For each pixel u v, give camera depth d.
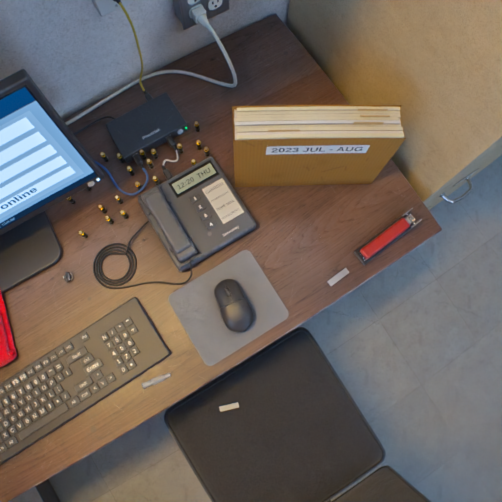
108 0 0.680
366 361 1.529
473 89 0.646
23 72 0.478
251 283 0.838
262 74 0.962
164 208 0.805
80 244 0.852
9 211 0.703
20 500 1.181
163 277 0.840
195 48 0.984
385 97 0.877
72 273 0.837
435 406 1.494
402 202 0.894
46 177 0.679
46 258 0.829
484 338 1.560
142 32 0.842
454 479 1.429
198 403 1.045
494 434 1.471
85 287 0.831
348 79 0.966
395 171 0.911
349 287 0.846
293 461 1.012
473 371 1.528
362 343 1.545
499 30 0.538
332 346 1.540
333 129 0.695
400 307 1.581
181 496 1.397
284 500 0.988
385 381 1.513
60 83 0.835
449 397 1.503
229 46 0.979
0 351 0.759
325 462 1.009
